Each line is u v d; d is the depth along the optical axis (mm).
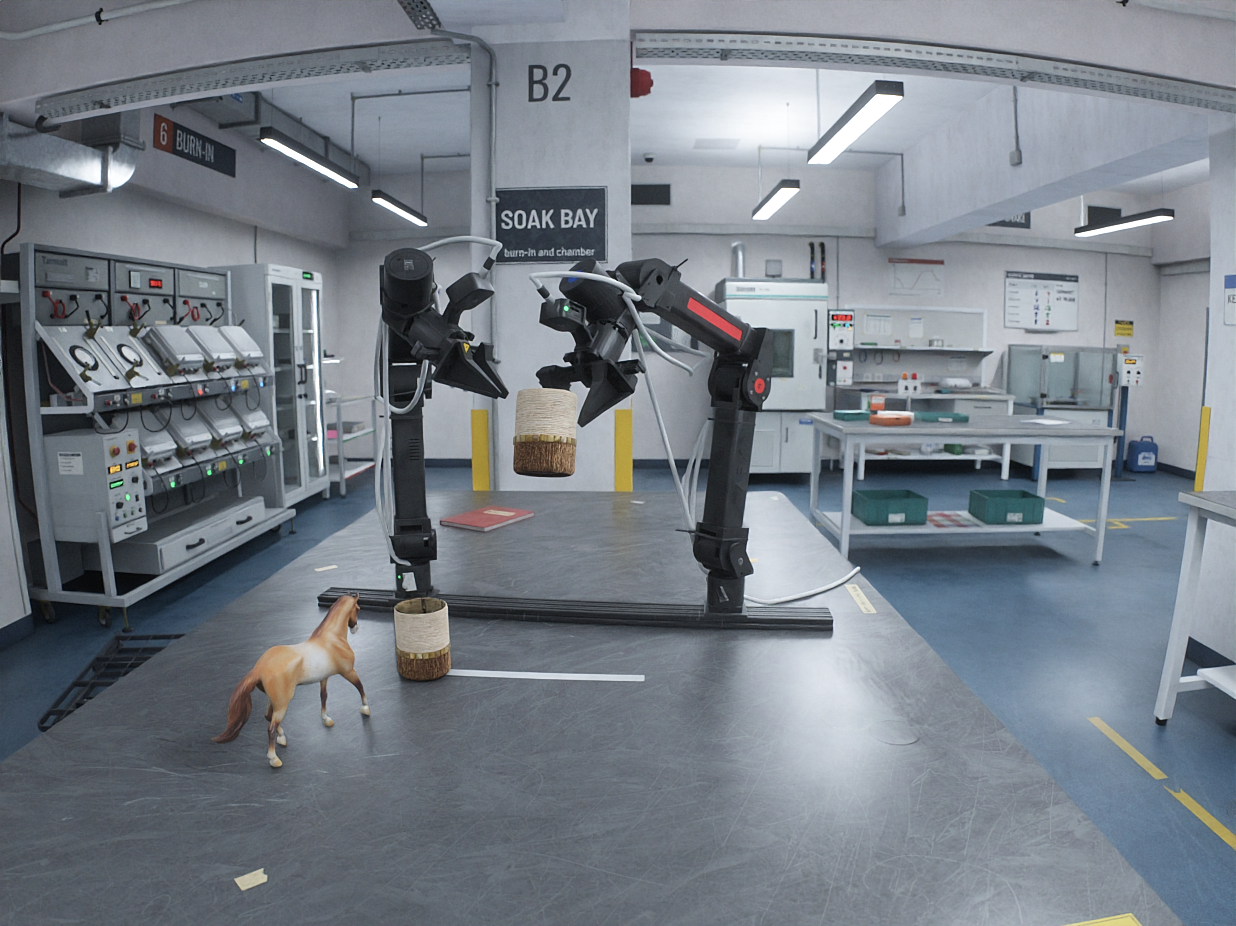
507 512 2022
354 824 690
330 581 1458
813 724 893
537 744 858
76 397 3417
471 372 946
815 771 787
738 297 6639
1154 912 501
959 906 553
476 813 719
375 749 836
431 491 2373
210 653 1085
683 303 1073
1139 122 3139
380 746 844
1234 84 2226
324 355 6885
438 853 652
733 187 7550
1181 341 7140
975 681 2814
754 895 593
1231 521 2008
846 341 6651
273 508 5196
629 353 2360
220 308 4950
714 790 759
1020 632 3284
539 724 907
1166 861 1602
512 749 846
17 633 3045
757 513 2051
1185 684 2270
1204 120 2667
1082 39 2244
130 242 4288
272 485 5384
